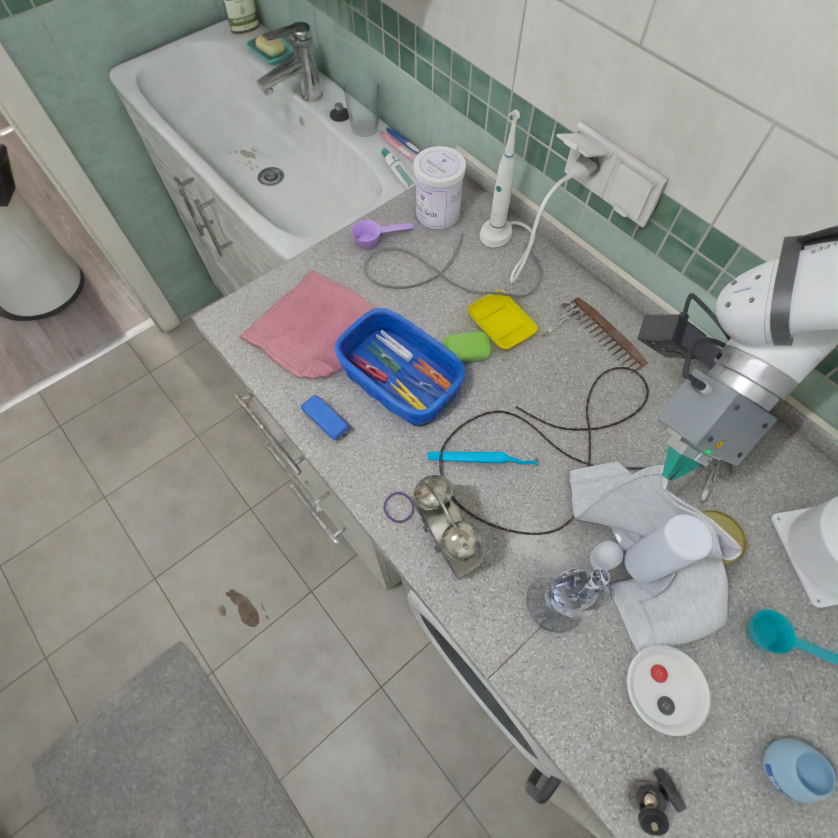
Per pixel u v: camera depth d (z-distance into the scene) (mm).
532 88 877
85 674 1520
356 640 1557
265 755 1433
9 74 1229
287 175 1369
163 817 1369
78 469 1792
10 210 1773
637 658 691
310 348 911
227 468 1793
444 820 1371
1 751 1441
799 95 606
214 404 1900
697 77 676
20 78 1246
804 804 638
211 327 941
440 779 1409
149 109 1264
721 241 778
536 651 710
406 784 1404
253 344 919
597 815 634
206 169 1176
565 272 996
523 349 921
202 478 1777
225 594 1614
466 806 1384
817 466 825
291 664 1530
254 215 1115
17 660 1537
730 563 732
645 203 825
